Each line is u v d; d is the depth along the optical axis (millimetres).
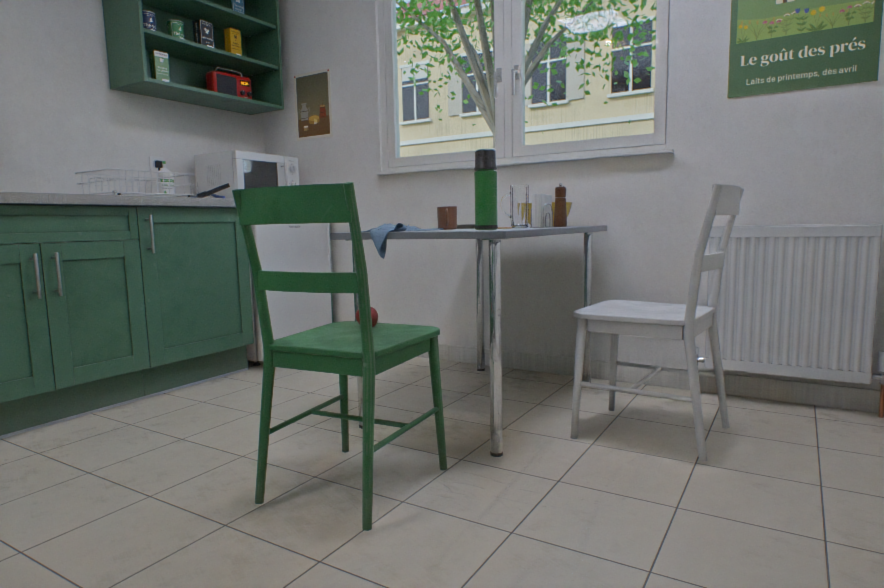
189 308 2760
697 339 2565
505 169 2947
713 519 1480
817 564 1280
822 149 2245
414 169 3257
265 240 3111
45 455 2000
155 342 2612
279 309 3219
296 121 3642
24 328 2171
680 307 2055
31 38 2647
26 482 1787
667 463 1825
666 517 1495
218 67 3328
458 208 3116
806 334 2260
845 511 1506
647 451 1922
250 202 1447
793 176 2305
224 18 3296
